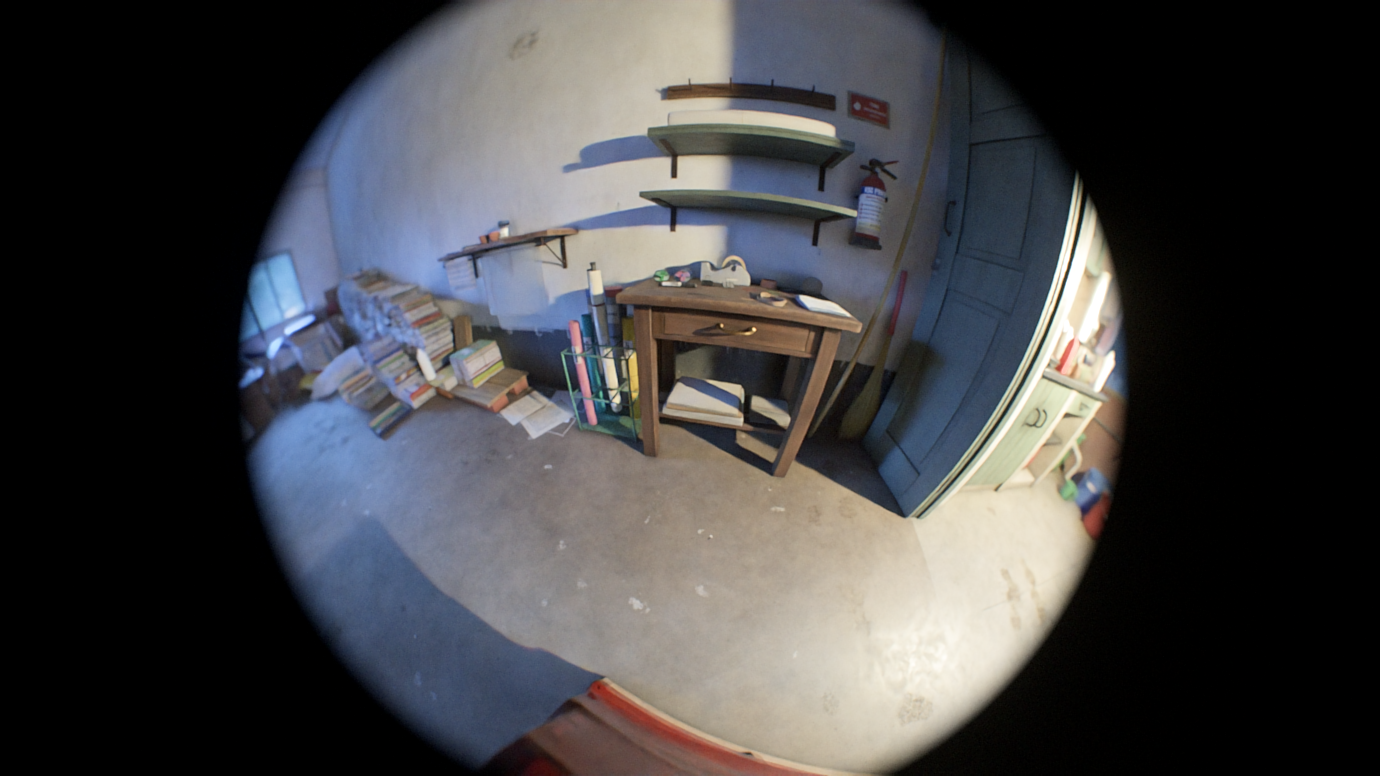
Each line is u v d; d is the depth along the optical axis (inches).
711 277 36.87
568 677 13.73
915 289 32.31
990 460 24.82
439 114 25.44
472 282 42.86
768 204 26.57
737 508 35.21
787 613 21.10
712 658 17.18
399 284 59.57
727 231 36.61
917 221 26.40
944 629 12.53
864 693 10.16
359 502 21.60
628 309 42.51
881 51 11.46
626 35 18.13
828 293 37.74
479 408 52.16
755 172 30.46
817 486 37.99
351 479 24.38
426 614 13.74
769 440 48.25
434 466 34.80
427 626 12.53
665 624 20.71
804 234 33.87
